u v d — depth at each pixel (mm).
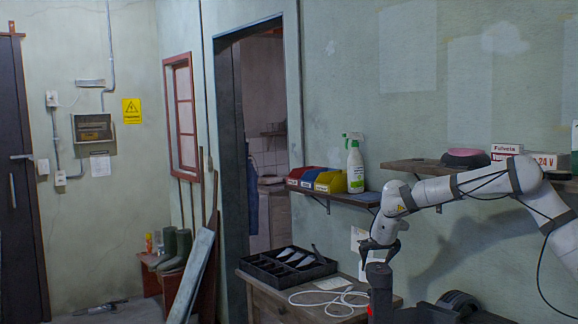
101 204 3847
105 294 3927
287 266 2141
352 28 1967
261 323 3463
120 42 3823
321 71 2172
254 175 3461
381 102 1873
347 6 1979
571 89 1272
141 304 3887
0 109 3331
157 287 4066
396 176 1847
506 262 1489
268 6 2491
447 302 1481
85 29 3665
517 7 1372
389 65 1816
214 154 3270
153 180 4079
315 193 1993
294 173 2218
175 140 4008
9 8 3367
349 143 2061
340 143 2113
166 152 4115
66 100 3631
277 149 4790
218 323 3489
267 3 2496
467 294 1509
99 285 3893
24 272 3507
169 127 3969
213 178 3328
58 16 3551
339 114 2097
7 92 3347
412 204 1183
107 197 3869
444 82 1612
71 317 3688
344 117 2071
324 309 1798
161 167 4110
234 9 2806
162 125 4083
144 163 4021
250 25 2672
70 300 3773
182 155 4020
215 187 3297
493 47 1448
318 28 2157
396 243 1392
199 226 3649
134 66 3903
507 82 1422
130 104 3910
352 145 1907
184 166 3936
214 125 3219
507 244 1479
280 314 1994
